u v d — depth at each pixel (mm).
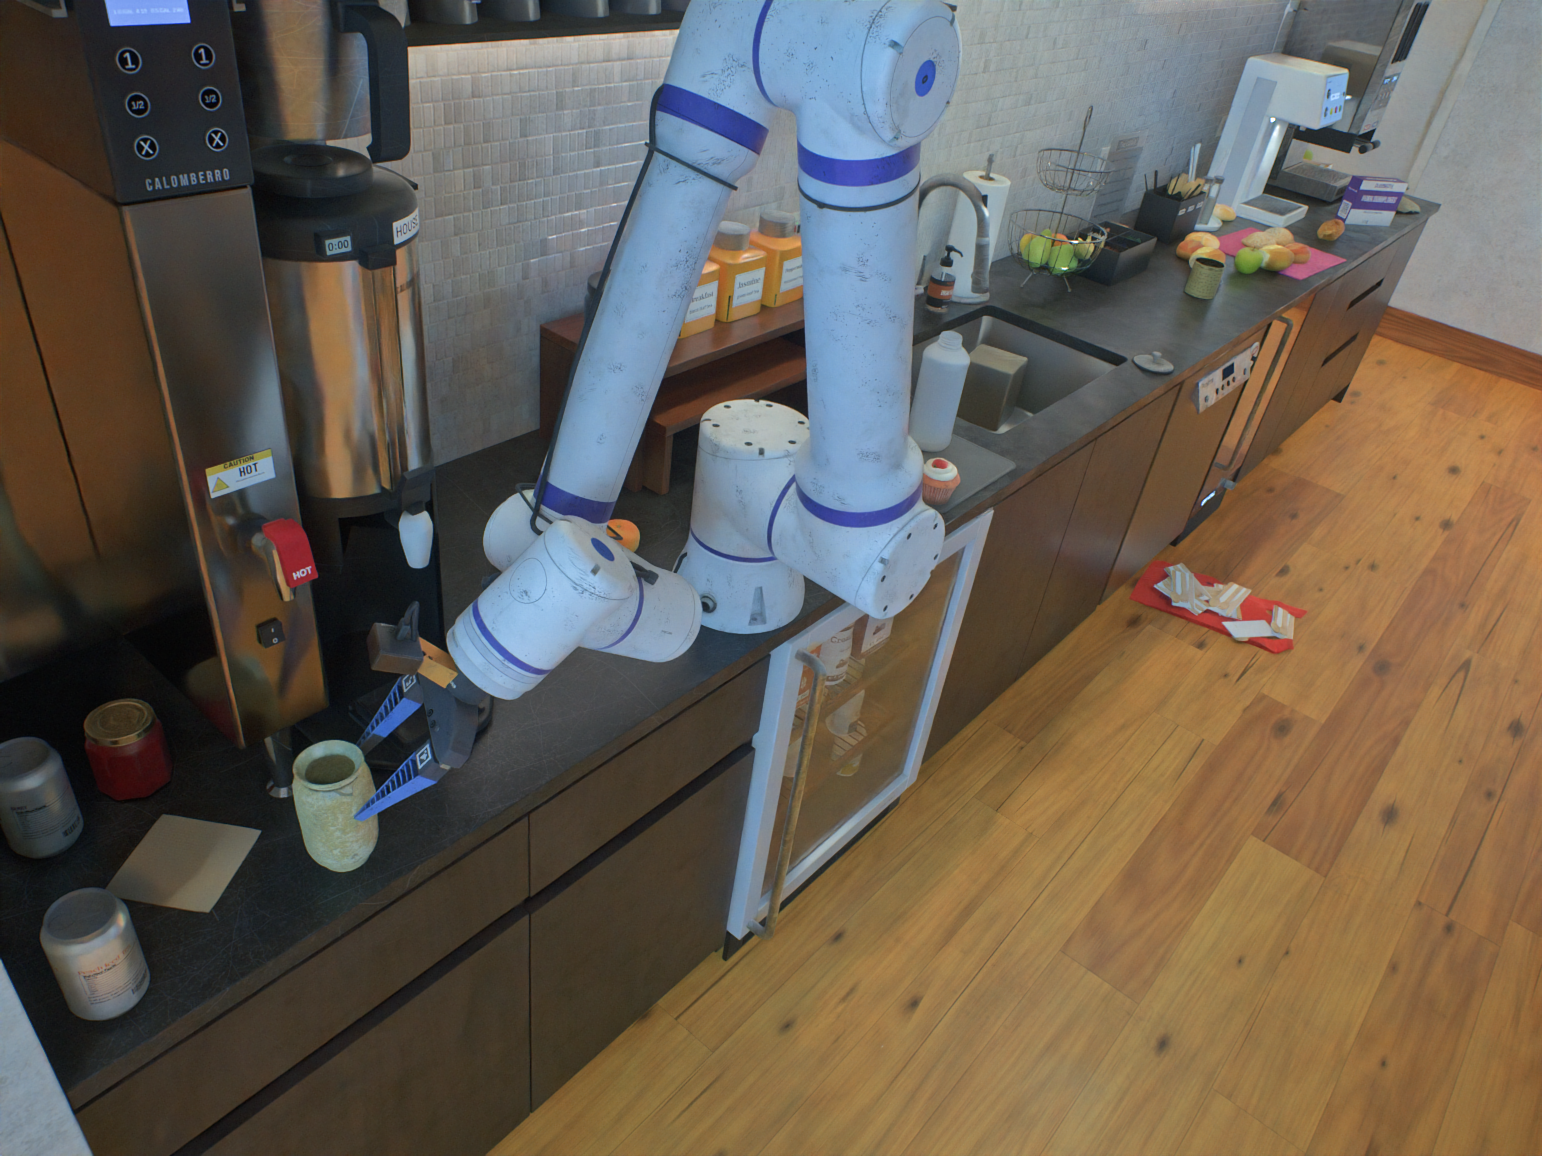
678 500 1842
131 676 1355
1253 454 3814
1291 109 3540
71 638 1199
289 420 1078
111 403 970
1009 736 2772
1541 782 2882
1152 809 2624
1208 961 2282
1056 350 2716
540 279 1823
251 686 1096
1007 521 2178
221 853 1159
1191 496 3363
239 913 1107
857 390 1192
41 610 1158
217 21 791
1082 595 2903
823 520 1329
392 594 1424
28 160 876
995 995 2152
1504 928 2455
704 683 1483
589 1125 1849
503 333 1816
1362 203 3835
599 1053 1955
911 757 2367
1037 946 2259
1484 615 3522
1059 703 2902
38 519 1112
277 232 966
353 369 1060
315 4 868
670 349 1139
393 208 1015
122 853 1147
